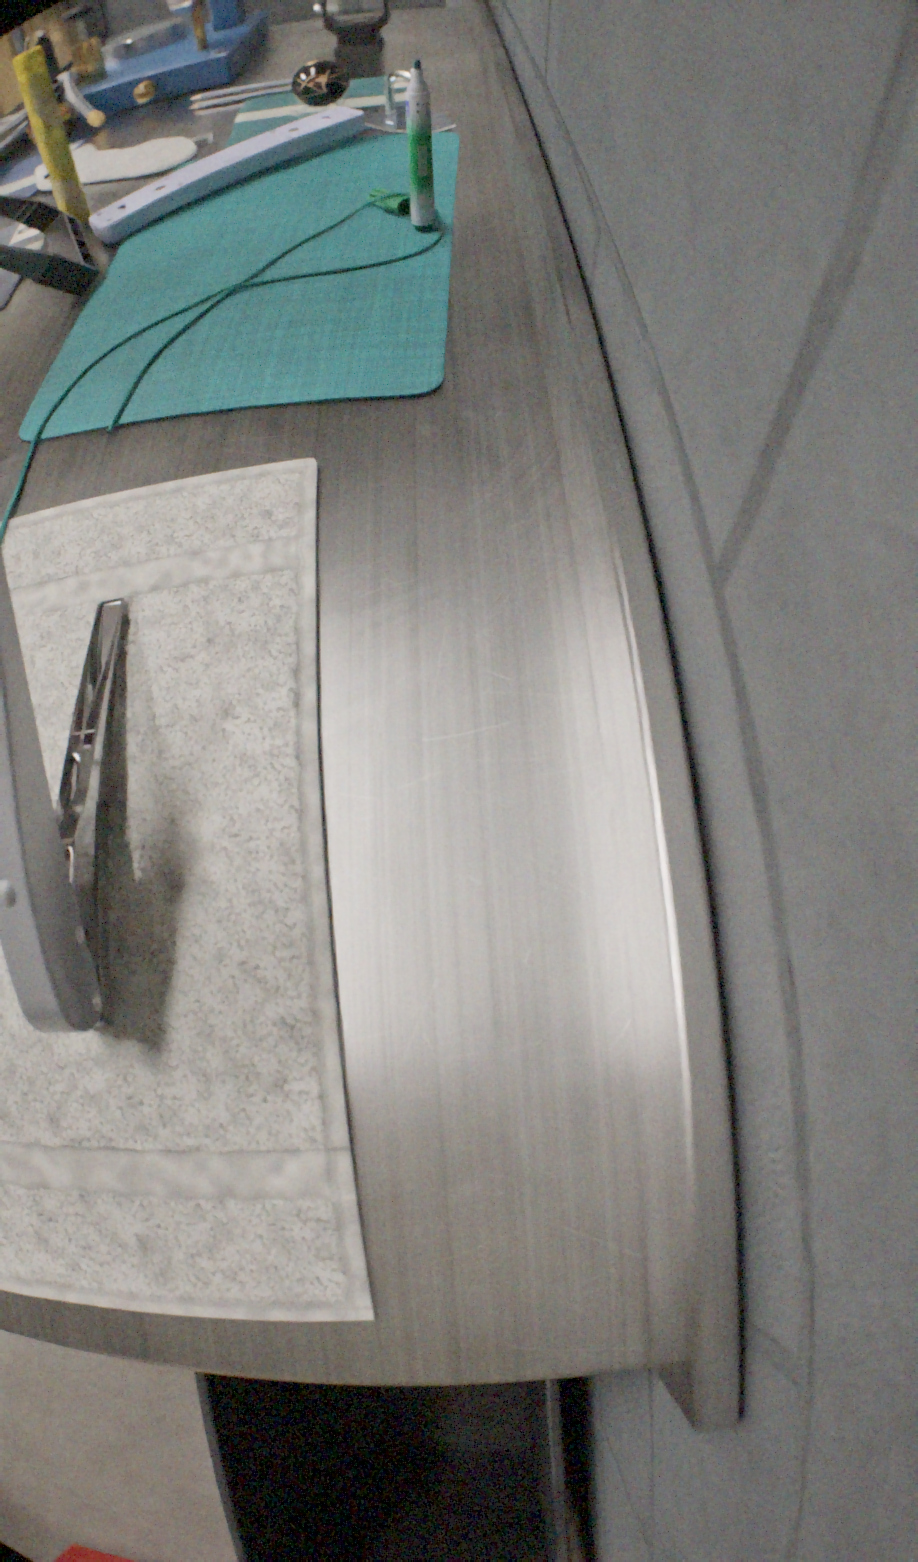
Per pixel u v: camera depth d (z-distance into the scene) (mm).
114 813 301
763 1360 167
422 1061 276
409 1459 870
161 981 279
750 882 198
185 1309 235
